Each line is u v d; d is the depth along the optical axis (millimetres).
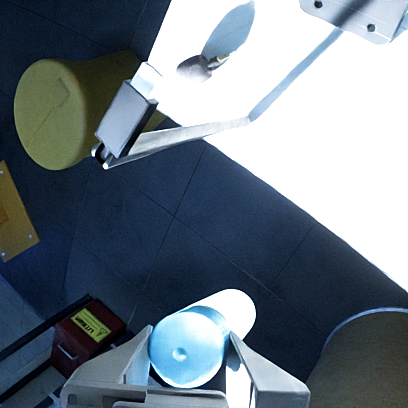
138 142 201
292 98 290
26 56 1531
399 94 248
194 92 328
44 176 1823
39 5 1364
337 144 290
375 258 318
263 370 169
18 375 2046
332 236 1263
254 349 1653
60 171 1751
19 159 1865
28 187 1924
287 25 262
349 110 273
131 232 1699
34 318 2485
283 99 294
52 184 1819
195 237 1542
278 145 315
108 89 1109
